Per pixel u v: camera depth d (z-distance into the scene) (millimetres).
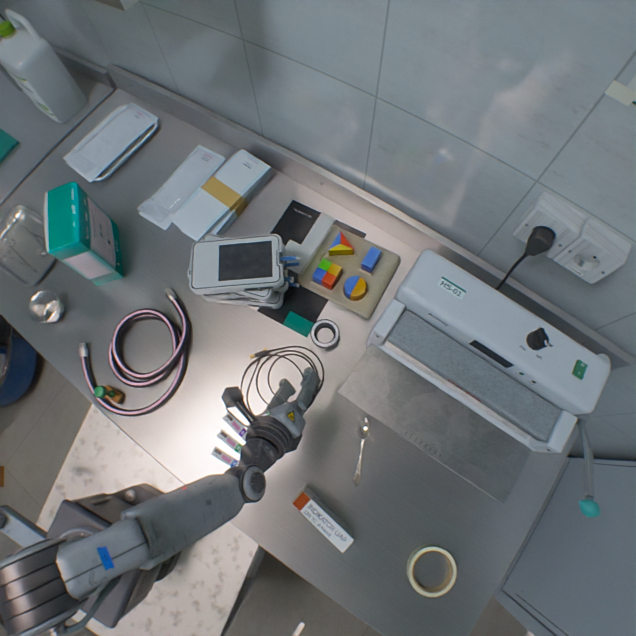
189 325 821
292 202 899
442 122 547
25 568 244
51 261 859
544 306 723
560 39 352
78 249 707
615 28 311
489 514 692
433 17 416
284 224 882
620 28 308
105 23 825
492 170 565
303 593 1420
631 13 291
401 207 796
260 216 891
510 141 501
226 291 714
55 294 809
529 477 708
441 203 706
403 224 797
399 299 661
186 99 909
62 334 826
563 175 490
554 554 1086
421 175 675
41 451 1607
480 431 671
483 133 518
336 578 671
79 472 851
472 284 623
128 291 850
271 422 516
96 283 844
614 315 645
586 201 499
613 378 805
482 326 602
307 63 602
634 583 762
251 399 772
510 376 635
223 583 776
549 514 1239
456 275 629
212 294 757
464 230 730
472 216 682
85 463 857
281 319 817
